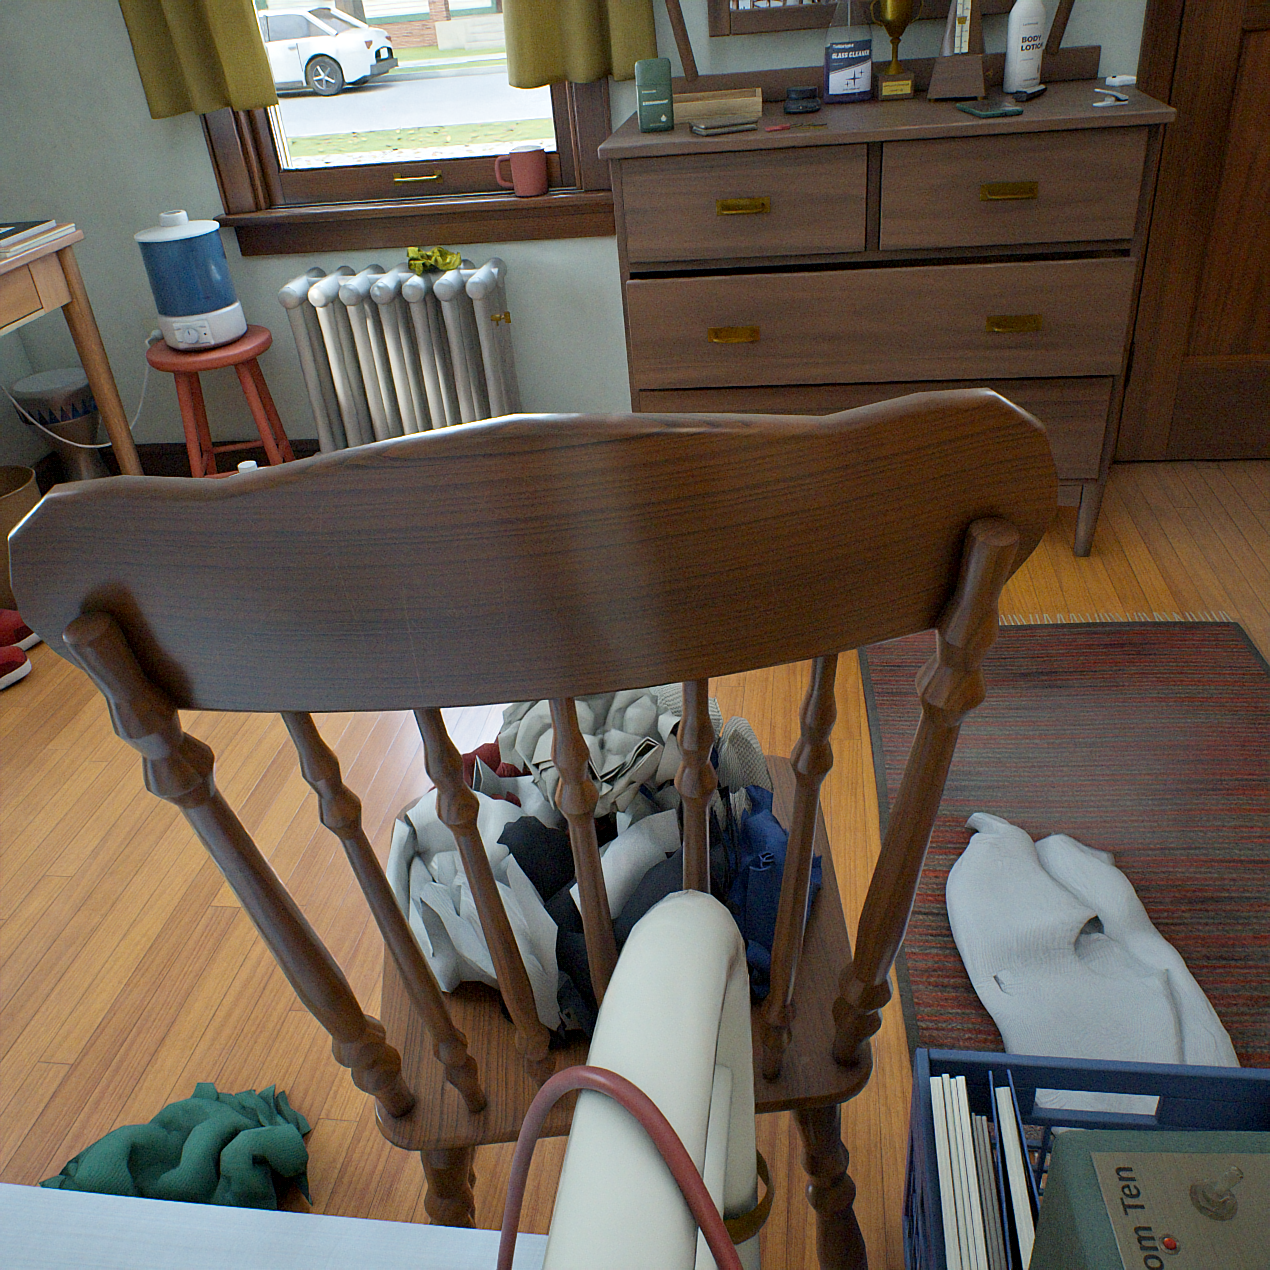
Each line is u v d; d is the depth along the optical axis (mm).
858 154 1954
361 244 2649
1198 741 1787
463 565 459
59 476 3054
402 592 468
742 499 453
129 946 1606
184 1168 1216
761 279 2044
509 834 858
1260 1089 977
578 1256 264
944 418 451
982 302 2011
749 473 445
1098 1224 422
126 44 2496
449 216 2585
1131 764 1753
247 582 467
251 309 2793
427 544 451
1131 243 1986
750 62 2342
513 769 988
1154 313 2499
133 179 2658
